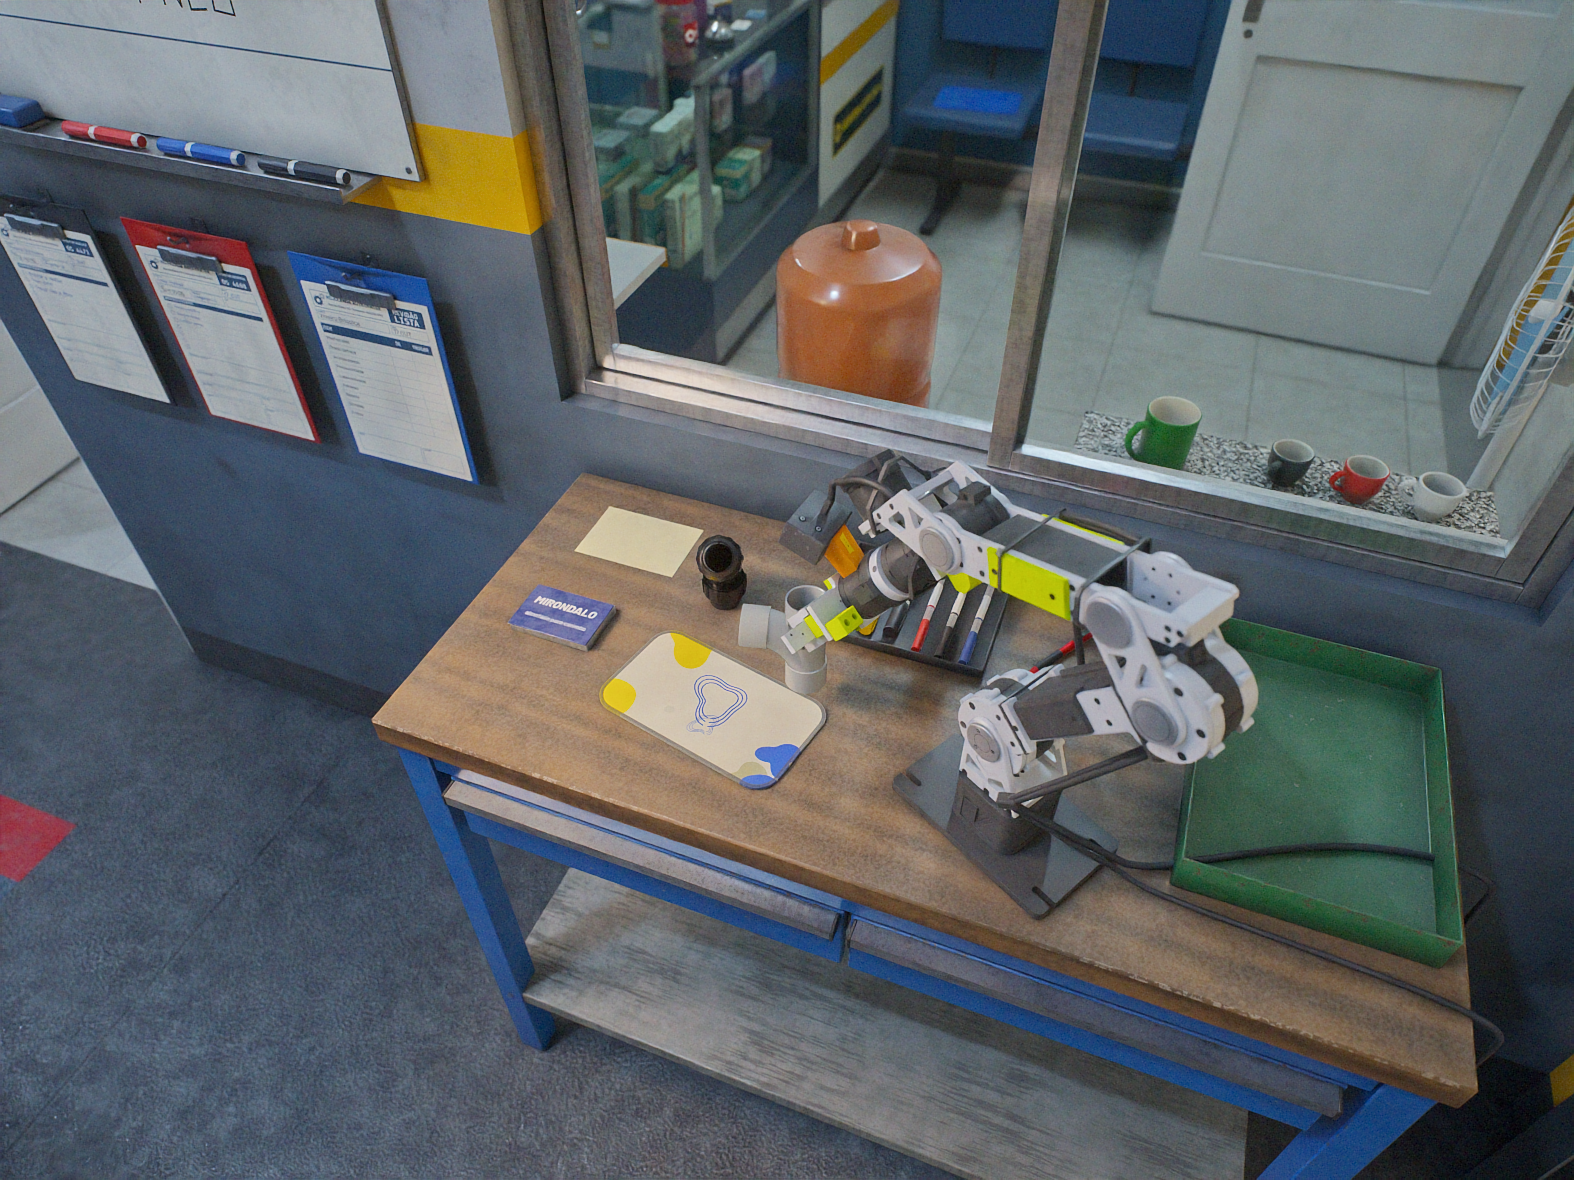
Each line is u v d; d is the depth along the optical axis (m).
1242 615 1.314
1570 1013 1.575
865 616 1.073
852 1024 1.642
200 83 1.342
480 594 1.361
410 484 1.752
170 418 1.878
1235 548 1.273
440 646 1.295
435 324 1.444
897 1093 1.568
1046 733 0.923
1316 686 1.242
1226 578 1.287
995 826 1.053
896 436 1.397
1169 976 0.989
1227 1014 0.973
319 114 1.306
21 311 1.829
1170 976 0.989
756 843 1.093
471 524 1.763
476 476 1.624
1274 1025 0.958
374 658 2.182
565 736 1.194
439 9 1.169
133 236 1.549
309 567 2.039
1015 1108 1.552
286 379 1.634
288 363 1.610
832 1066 1.596
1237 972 0.992
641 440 1.492
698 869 1.180
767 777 1.149
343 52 1.235
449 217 1.355
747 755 1.170
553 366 1.460
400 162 1.310
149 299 1.681
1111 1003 1.067
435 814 1.342
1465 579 1.205
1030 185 1.098
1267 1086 1.011
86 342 1.760
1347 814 1.114
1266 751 1.174
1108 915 1.034
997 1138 1.522
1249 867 1.069
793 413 1.435
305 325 1.588
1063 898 1.043
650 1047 1.626
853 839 1.097
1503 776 1.332
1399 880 1.058
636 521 1.463
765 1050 1.614
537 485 1.637
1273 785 1.141
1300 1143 1.158
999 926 1.026
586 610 1.317
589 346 1.487
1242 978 0.988
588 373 1.503
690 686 1.243
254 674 2.432
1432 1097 0.942
